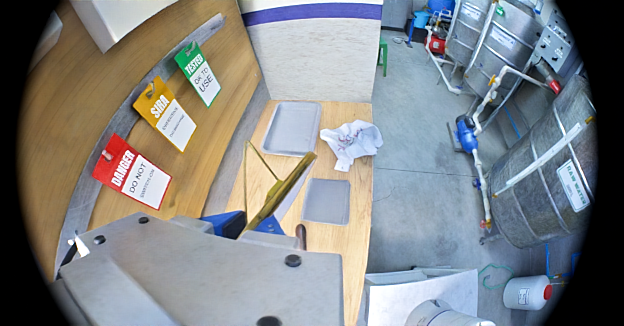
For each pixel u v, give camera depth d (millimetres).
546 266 468
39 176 61
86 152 136
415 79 2010
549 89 586
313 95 737
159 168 257
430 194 1279
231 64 459
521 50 689
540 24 404
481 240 967
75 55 90
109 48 127
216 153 453
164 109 255
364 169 537
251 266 55
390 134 1627
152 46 215
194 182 377
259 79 635
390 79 2044
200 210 398
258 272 52
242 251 63
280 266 56
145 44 200
